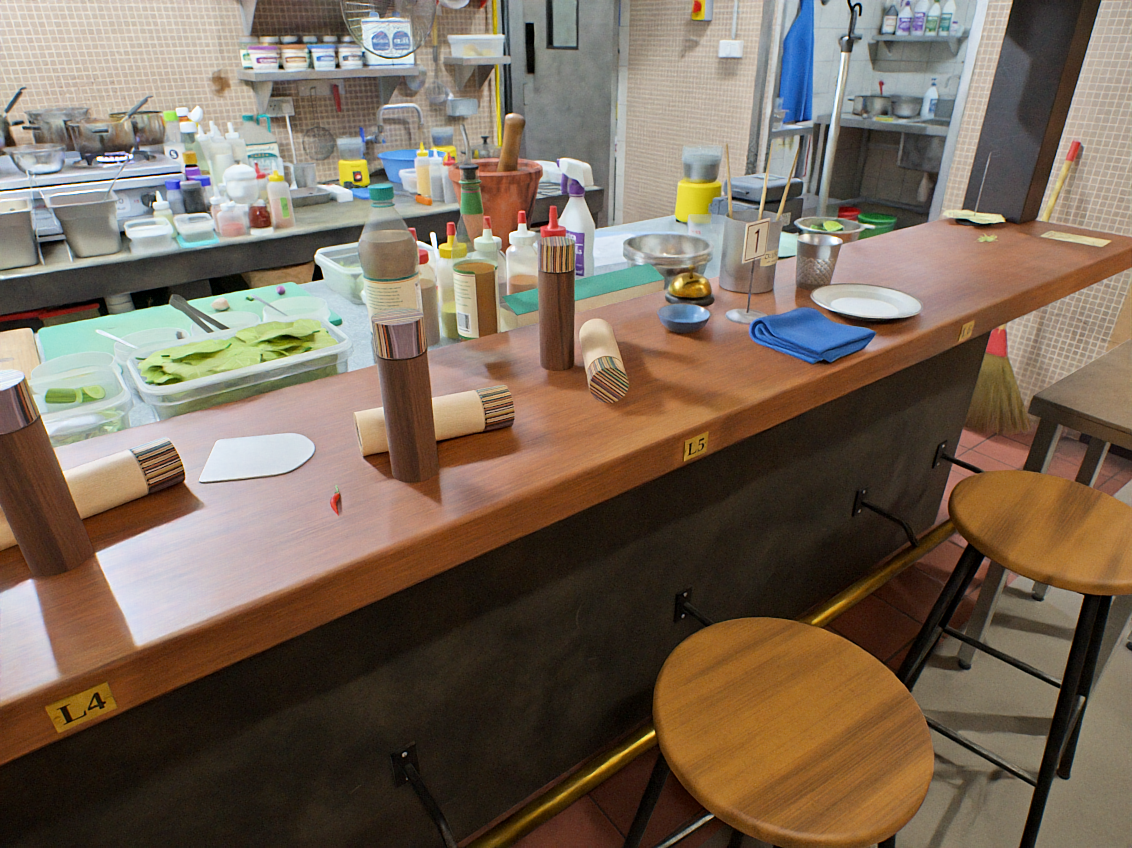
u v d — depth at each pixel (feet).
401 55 3.442
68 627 1.846
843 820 2.403
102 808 2.919
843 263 4.767
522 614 4.043
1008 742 5.167
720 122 12.027
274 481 2.453
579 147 14.869
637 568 4.545
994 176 5.789
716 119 12.075
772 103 11.493
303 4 9.601
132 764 2.925
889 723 2.745
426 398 2.341
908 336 3.622
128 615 1.886
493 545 2.387
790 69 15.415
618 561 4.396
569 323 3.164
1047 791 3.970
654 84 12.946
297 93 9.976
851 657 3.037
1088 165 8.101
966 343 6.236
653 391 3.065
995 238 5.362
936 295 4.188
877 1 16.420
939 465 6.936
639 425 2.800
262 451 2.611
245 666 3.074
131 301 7.693
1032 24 5.280
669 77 12.622
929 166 15.144
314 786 3.588
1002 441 8.998
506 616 3.968
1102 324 8.442
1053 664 5.808
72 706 1.724
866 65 17.050
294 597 1.996
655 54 12.724
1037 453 4.823
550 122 15.393
